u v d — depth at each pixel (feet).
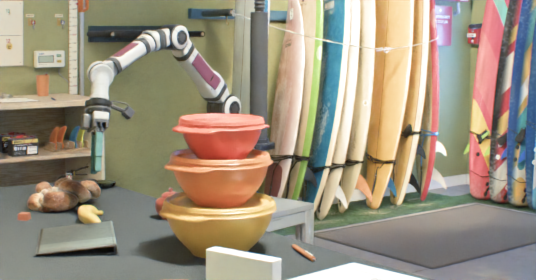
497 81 20.992
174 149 18.748
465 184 24.600
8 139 15.145
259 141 8.516
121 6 17.622
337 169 19.296
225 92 8.531
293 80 18.995
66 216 7.321
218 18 18.927
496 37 21.442
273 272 4.383
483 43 21.362
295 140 18.685
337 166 19.240
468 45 24.221
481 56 21.404
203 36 17.613
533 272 15.381
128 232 6.787
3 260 5.852
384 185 20.631
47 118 16.788
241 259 4.473
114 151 17.873
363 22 19.636
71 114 16.760
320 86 19.694
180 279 5.520
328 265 5.900
